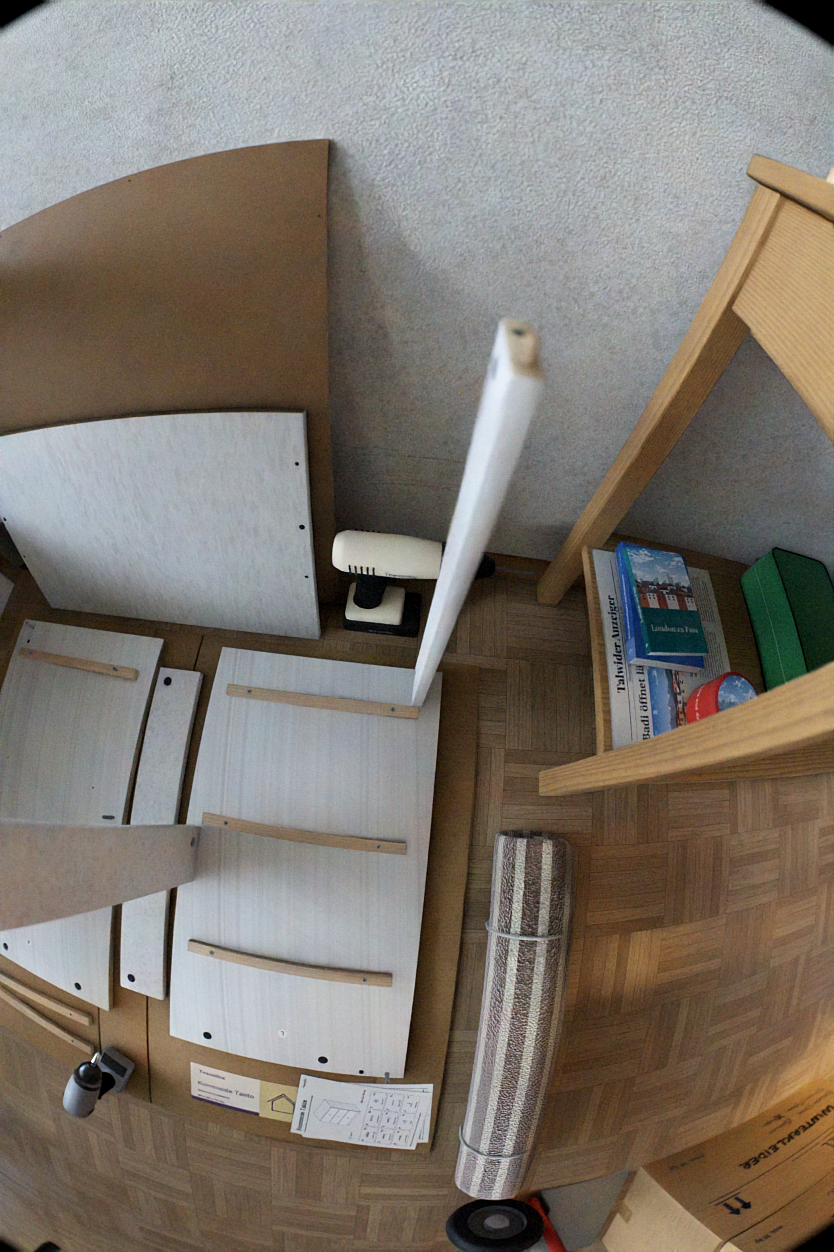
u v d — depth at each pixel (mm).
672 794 657
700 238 224
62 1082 335
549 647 757
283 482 502
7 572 753
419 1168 353
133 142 159
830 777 669
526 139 185
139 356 373
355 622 716
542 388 161
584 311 337
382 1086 434
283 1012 471
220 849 568
